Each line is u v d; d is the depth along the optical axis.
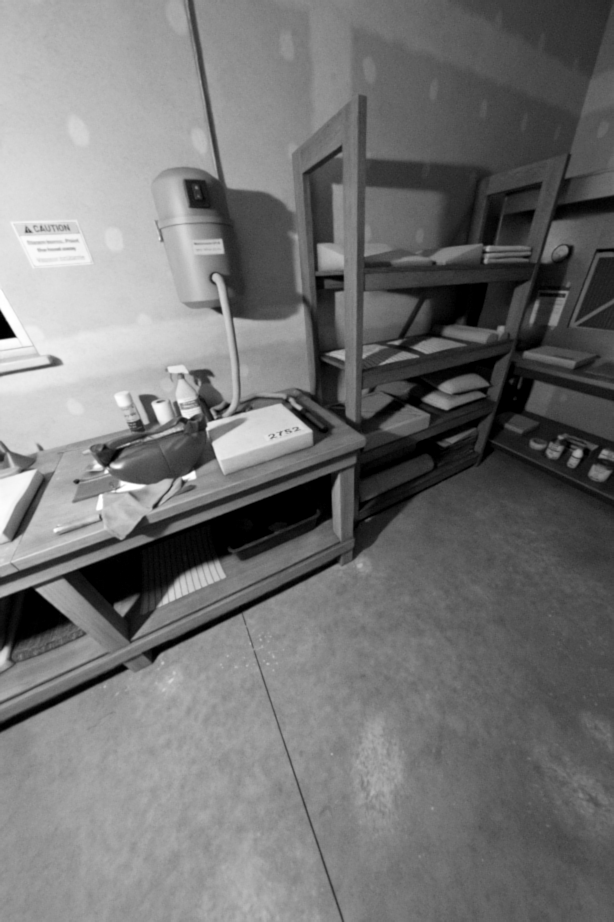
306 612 1.394
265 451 1.011
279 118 1.084
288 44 0.991
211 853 0.777
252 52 0.958
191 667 1.205
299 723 1.028
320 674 1.163
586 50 1.568
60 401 1.179
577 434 2.287
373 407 1.814
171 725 1.036
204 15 0.865
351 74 1.121
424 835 0.786
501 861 0.735
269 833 0.806
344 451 1.114
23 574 0.753
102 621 0.978
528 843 0.757
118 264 1.067
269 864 0.757
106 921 0.684
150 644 1.132
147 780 0.911
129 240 1.049
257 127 1.067
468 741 0.954
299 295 1.469
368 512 1.833
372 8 1.048
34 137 0.823
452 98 1.351
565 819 0.787
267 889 0.721
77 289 1.042
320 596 1.462
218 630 1.337
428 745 0.954
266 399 1.551
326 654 1.227
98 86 0.835
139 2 0.793
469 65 1.313
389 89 1.210
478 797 0.841
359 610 1.387
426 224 1.619
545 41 1.429
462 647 1.212
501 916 0.664
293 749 0.967
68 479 1.008
